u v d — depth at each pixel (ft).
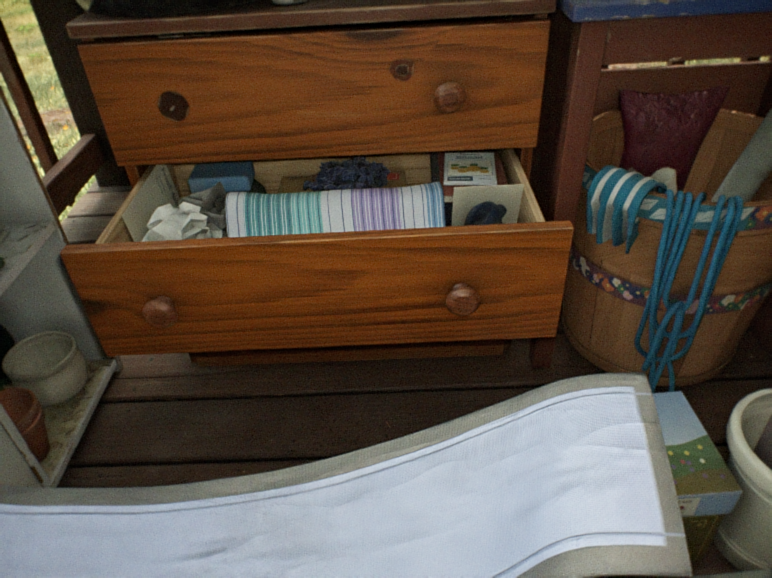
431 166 3.264
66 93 5.563
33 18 25.006
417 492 1.015
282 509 1.101
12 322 3.700
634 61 2.652
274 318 2.706
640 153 3.377
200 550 1.076
